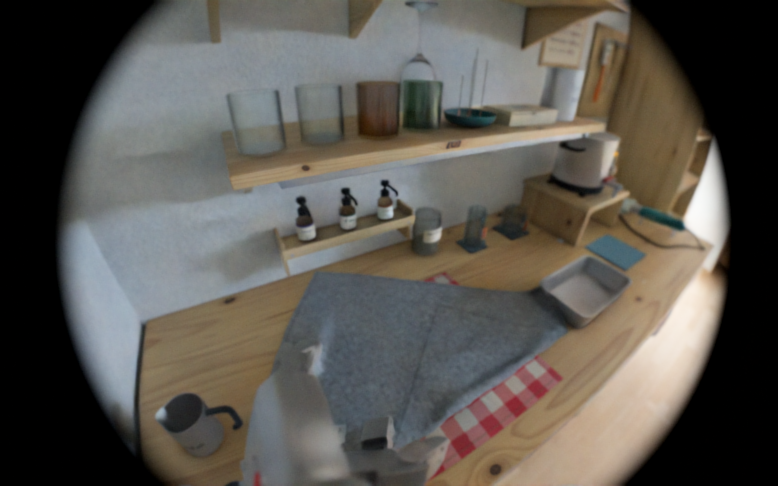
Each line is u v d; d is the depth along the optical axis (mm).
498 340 619
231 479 390
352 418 483
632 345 604
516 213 1130
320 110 635
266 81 554
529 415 488
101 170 471
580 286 772
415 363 571
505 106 644
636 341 612
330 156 409
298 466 120
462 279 799
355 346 608
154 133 495
